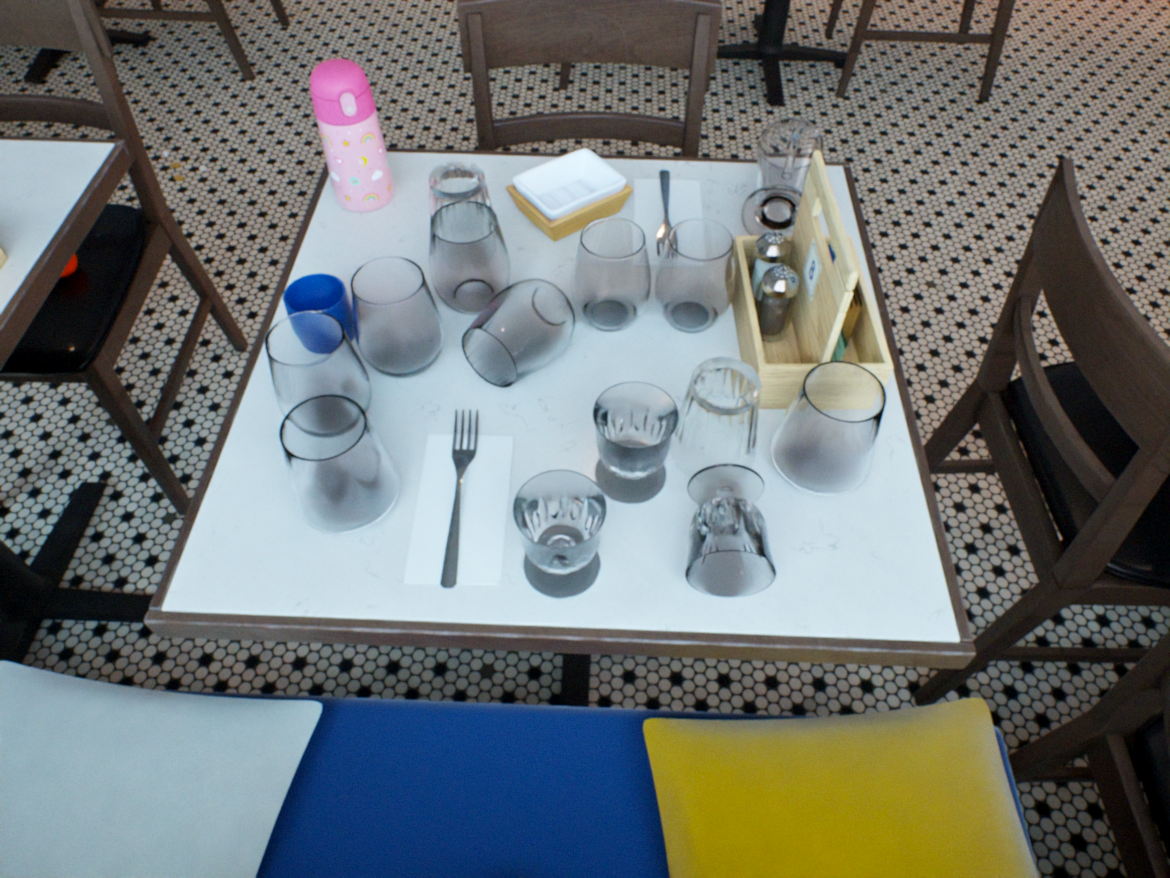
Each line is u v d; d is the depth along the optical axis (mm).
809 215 843
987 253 2150
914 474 801
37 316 1331
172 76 2636
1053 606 1130
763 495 785
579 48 1332
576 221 993
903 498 784
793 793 801
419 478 792
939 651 692
